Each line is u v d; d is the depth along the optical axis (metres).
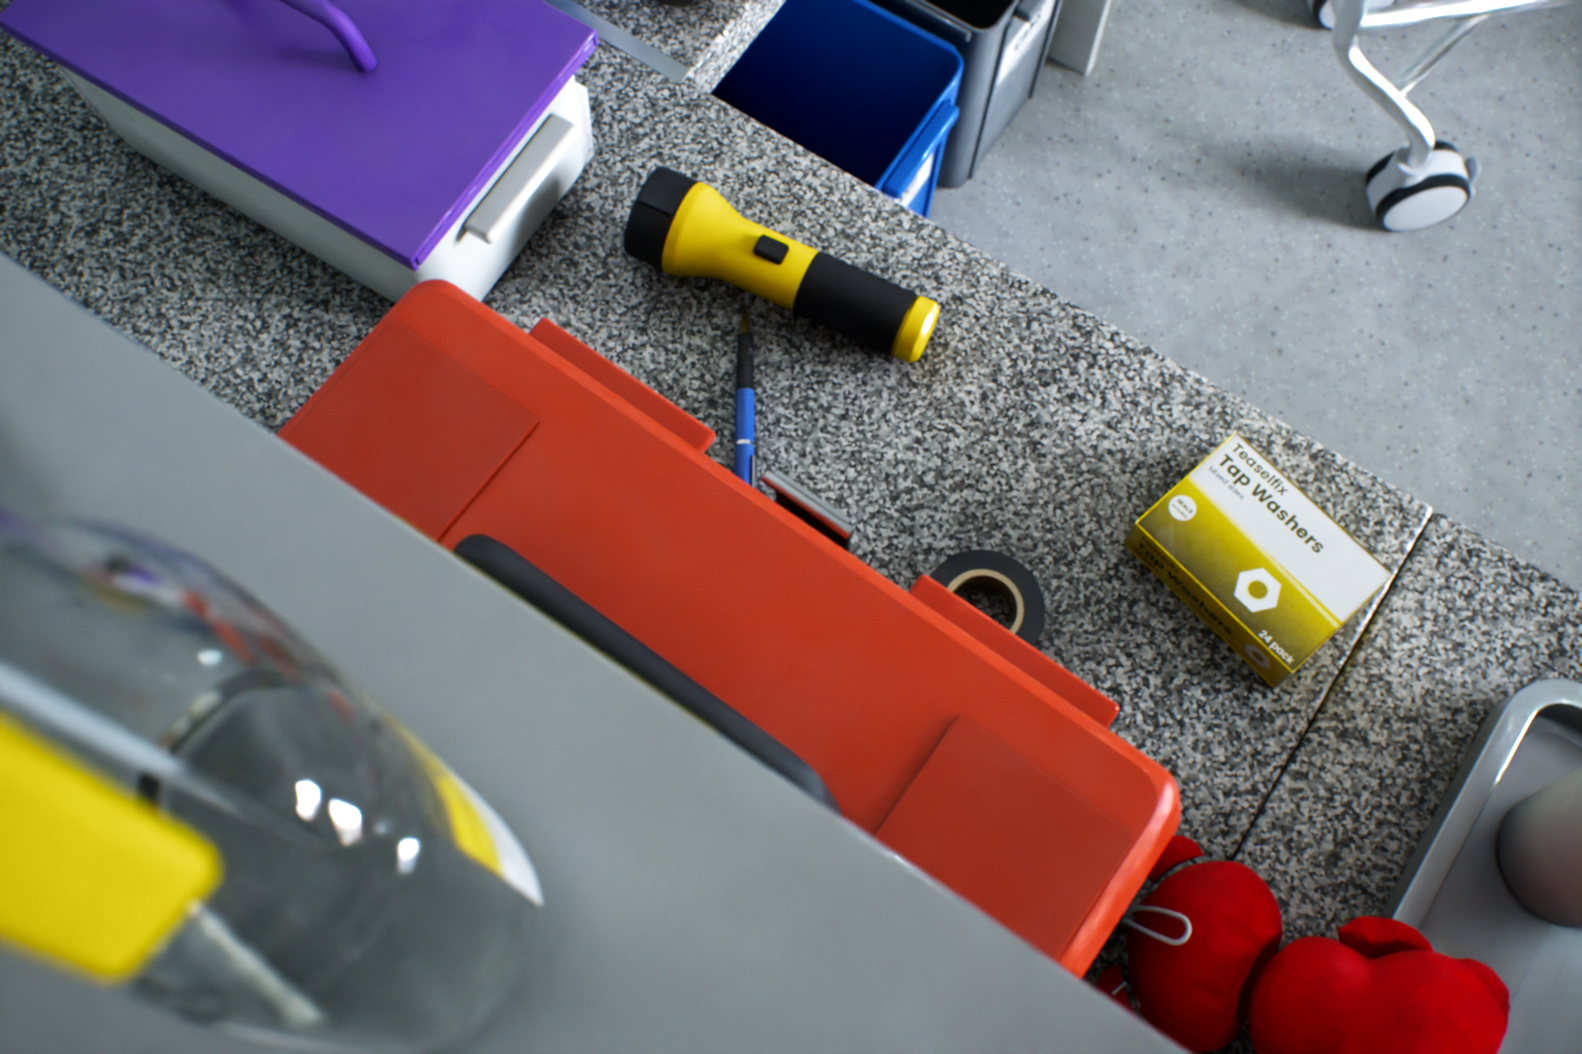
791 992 0.319
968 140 1.821
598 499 0.640
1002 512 0.824
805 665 0.614
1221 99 1.972
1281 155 1.943
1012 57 1.755
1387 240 1.899
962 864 0.585
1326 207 1.916
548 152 0.805
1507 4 1.689
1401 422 1.816
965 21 1.965
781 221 0.886
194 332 0.866
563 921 0.324
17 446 0.363
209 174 0.850
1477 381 1.833
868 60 1.699
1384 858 0.760
